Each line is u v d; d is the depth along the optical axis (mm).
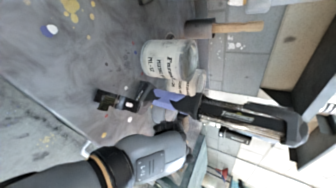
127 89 324
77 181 105
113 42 268
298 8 456
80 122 239
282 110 213
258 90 749
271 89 701
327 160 867
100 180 119
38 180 92
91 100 249
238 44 627
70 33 202
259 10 205
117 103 216
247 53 638
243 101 845
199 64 784
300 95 552
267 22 520
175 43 305
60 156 994
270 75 659
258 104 235
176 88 464
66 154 1029
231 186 1729
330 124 627
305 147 795
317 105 451
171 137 185
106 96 200
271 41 558
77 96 227
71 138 1040
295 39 517
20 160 805
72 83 216
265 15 509
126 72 312
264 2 189
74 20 203
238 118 234
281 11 480
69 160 1056
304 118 508
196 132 1149
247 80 735
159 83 445
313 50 515
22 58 163
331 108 464
